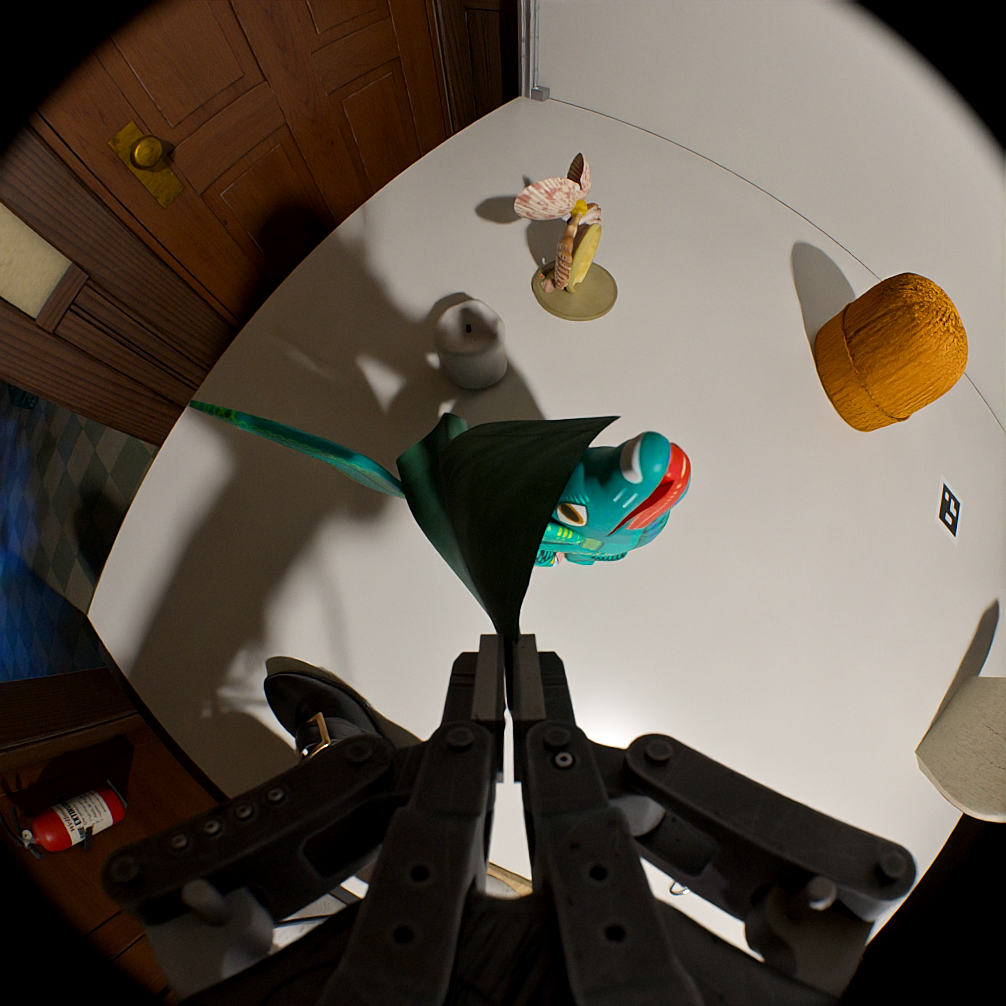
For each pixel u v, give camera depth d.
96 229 0.271
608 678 0.370
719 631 0.373
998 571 0.352
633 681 0.368
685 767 0.055
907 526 0.381
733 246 0.462
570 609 0.384
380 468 0.245
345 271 0.467
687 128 0.469
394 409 0.426
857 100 0.221
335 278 0.466
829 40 0.162
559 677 0.091
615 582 0.387
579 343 0.434
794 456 0.403
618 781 0.059
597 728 0.361
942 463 0.393
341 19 0.313
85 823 0.361
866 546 0.380
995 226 0.181
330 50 0.358
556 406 0.421
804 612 0.371
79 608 1.090
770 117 0.352
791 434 0.408
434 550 0.398
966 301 0.325
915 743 0.319
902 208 0.313
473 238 0.469
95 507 1.167
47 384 0.320
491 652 0.096
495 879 0.315
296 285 0.468
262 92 0.342
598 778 0.055
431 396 0.428
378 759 0.059
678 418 0.415
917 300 0.241
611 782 0.059
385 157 0.672
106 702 0.726
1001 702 0.225
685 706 0.360
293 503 0.412
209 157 0.363
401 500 0.408
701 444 0.409
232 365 0.449
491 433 0.204
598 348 0.433
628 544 0.177
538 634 0.381
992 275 0.244
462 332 0.368
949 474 0.390
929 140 0.180
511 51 0.519
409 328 0.445
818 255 0.462
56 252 0.239
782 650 0.365
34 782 0.343
